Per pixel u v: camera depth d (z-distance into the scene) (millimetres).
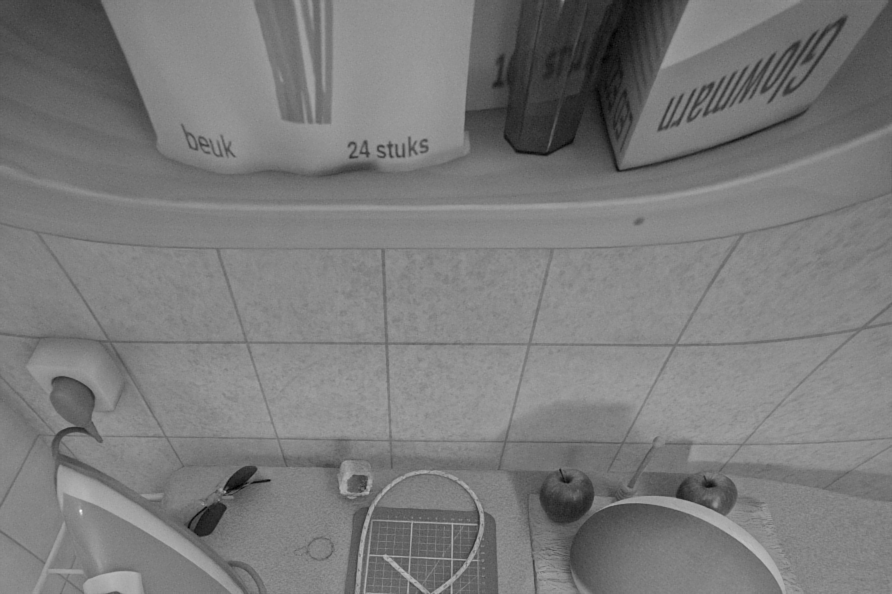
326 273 481
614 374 570
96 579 347
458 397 607
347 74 218
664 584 462
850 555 601
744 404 602
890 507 631
